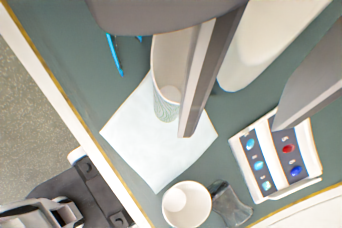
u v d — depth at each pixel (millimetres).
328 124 369
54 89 342
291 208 402
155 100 290
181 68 304
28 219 569
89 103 346
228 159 374
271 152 360
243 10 52
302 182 369
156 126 356
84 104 346
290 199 397
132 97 344
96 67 336
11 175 1193
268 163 368
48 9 327
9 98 1106
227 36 53
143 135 359
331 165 384
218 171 379
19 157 1168
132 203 391
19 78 1088
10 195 1222
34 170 1186
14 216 521
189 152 368
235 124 360
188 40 273
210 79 62
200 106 73
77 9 326
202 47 54
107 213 1069
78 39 330
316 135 371
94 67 336
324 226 413
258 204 398
